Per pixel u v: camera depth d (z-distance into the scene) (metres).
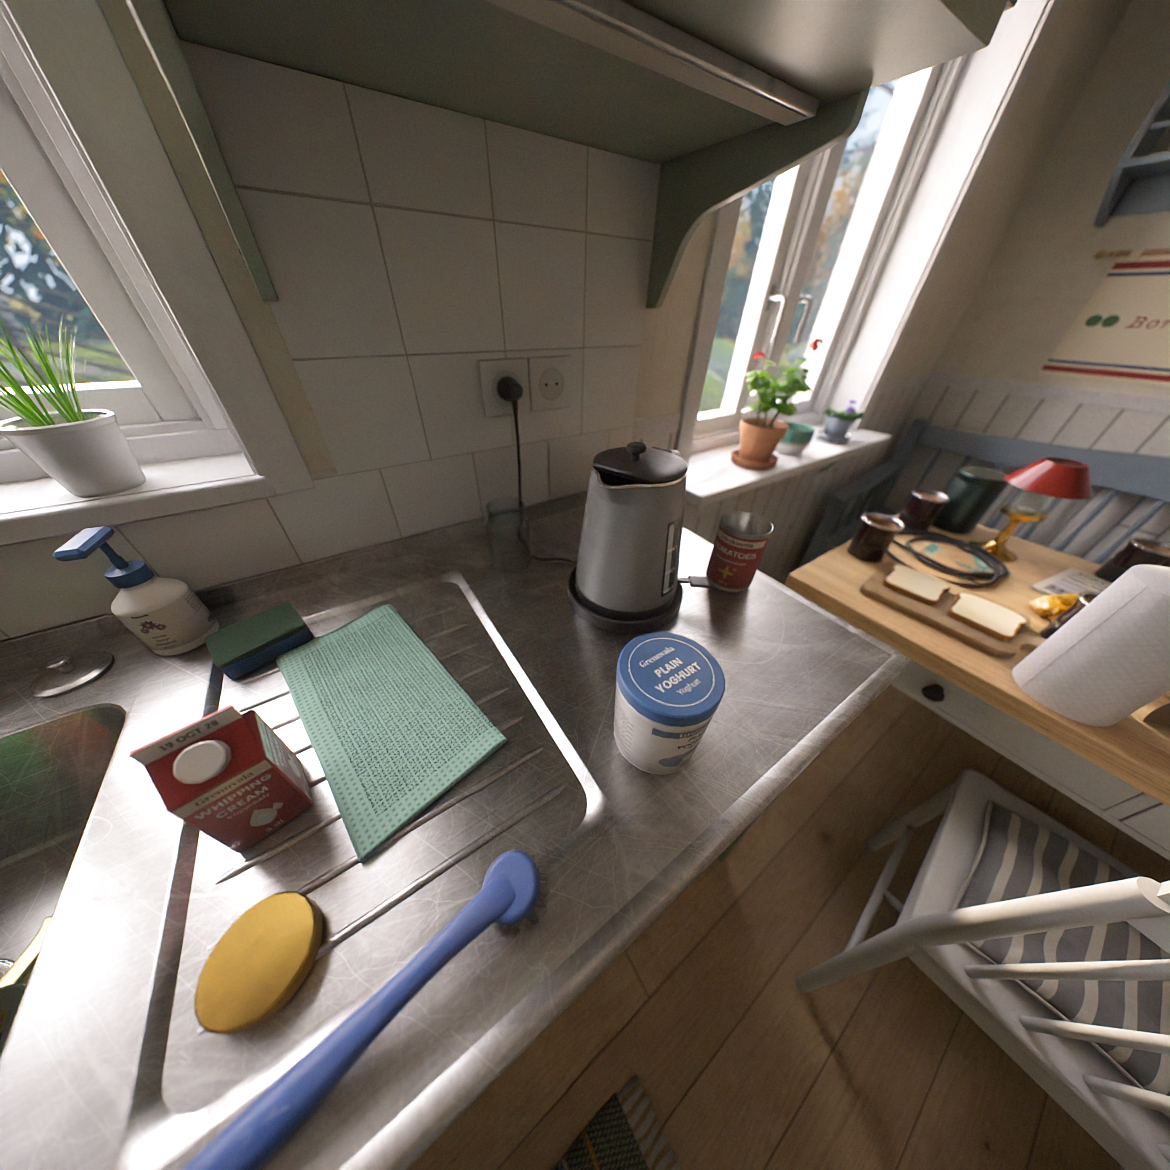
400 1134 0.200
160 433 0.512
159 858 0.297
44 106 0.353
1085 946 0.551
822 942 0.904
